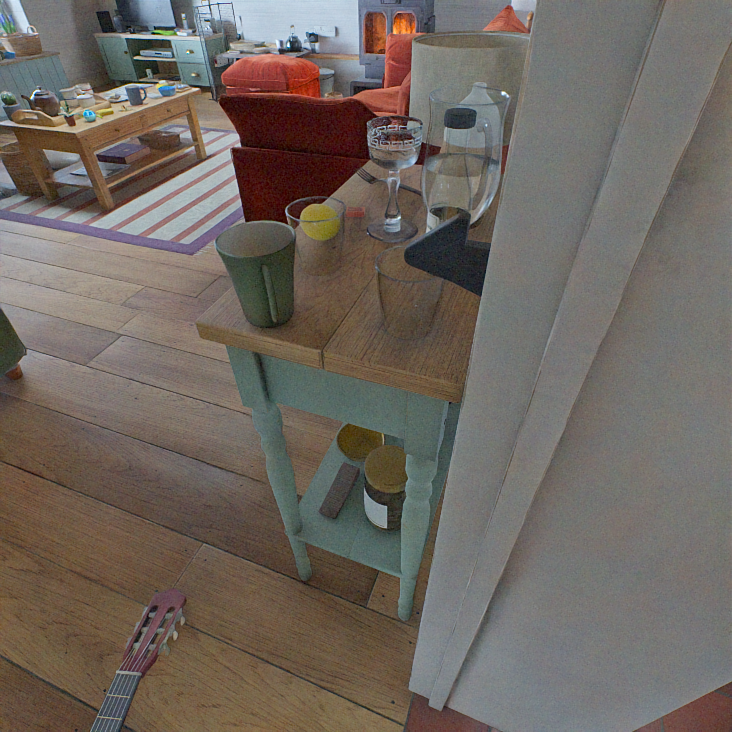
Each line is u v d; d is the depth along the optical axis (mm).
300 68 3967
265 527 1218
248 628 1036
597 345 266
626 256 228
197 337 1831
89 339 1834
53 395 1602
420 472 630
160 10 4888
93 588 1108
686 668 486
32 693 951
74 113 2471
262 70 3825
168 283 2138
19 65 4240
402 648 1001
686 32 170
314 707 925
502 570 471
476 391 340
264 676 966
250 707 927
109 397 1590
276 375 619
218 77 5007
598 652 535
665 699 550
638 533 376
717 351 255
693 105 182
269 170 1941
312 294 602
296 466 1361
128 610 1069
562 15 188
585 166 220
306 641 1014
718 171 202
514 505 392
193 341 1812
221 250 479
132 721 914
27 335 1862
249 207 2108
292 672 972
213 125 4123
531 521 418
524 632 572
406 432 584
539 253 255
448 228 272
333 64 4651
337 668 975
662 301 248
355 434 1115
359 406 598
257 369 615
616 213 217
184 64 4931
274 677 965
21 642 1023
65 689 956
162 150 3181
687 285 238
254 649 1004
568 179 226
